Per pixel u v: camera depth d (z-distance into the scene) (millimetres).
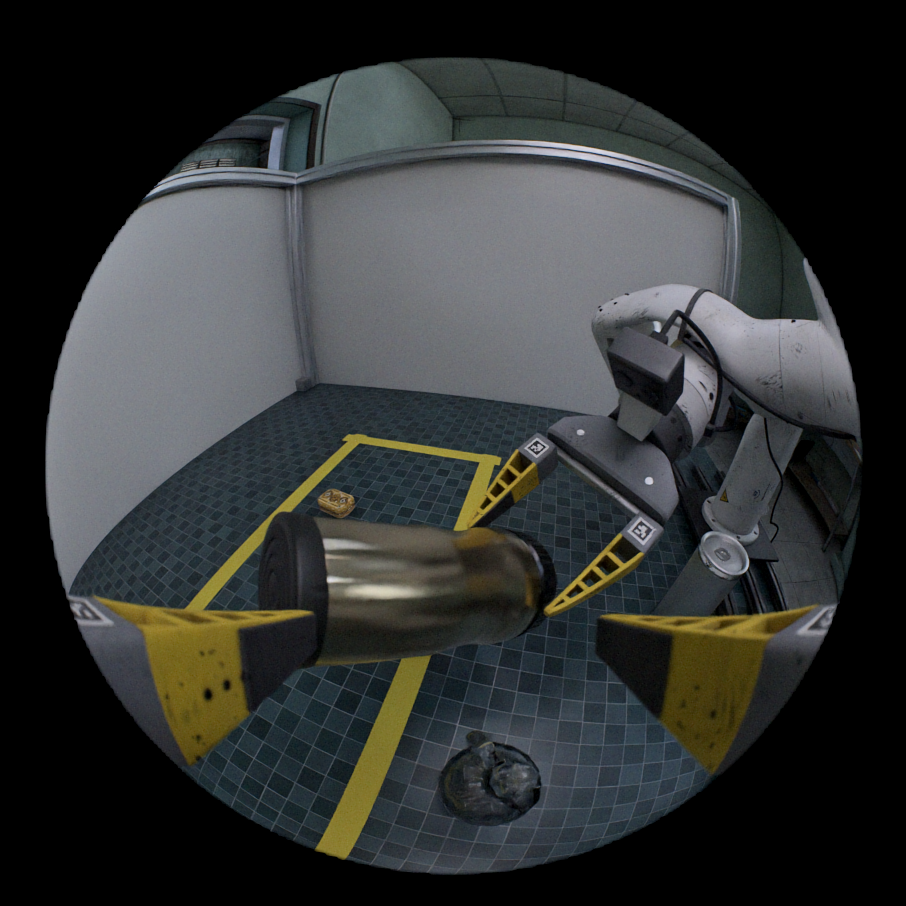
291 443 707
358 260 794
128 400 442
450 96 1746
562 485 594
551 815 172
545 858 115
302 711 259
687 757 188
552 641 341
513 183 598
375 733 250
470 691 293
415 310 839
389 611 125
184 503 514
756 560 384
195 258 500
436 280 781
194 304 548
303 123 792
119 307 352
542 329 782
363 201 695
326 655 110
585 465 234
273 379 878
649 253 600
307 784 190
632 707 261
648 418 194
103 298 294
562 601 191
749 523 401
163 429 548
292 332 909
